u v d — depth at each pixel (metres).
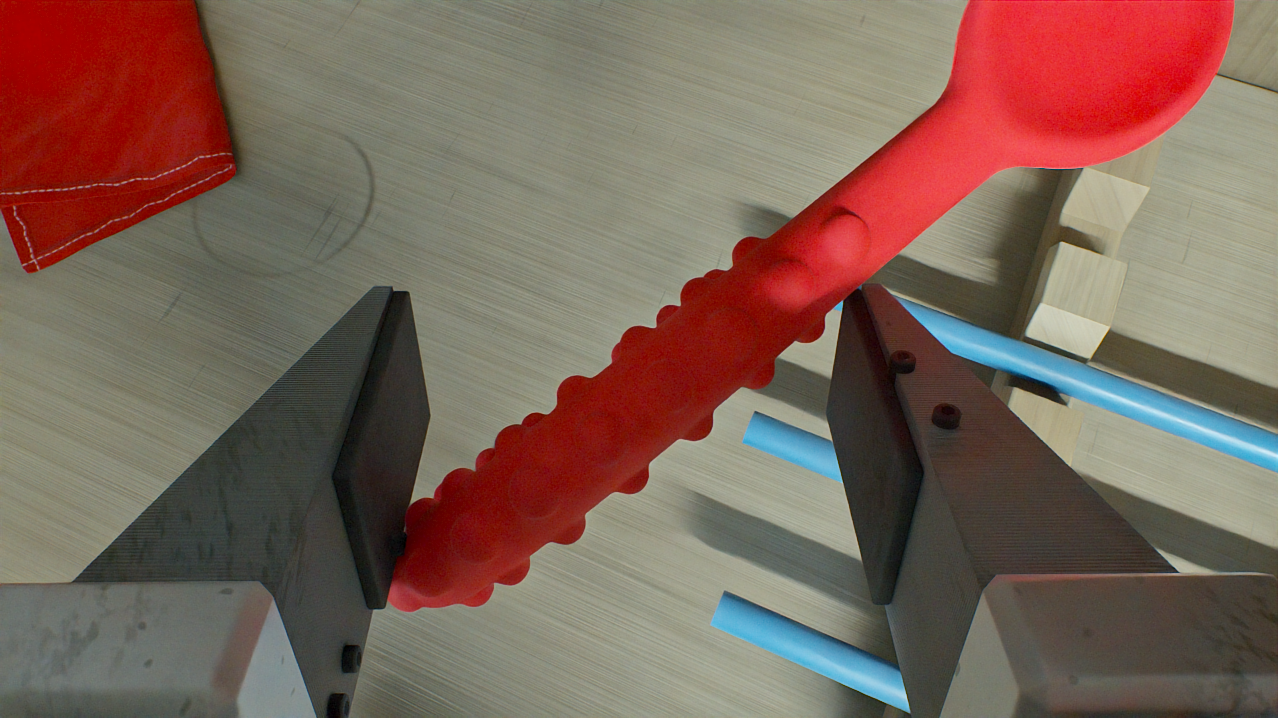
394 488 0.109
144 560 0.081
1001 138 0.113
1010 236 0.360
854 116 0.384
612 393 0.099
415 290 0.359
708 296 0.104
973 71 0.115
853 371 0.114
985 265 0.356
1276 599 0.073
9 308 0.360
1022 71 0.121
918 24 0.401
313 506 0.087
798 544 0.318
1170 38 0.127
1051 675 0.068
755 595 0.312
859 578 0.313
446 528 0.103
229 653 0.069
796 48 0.398
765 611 0.277
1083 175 0.326
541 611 0.312
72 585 0.074
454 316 0.354
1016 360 0.304
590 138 0.383
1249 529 0.315
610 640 0.307
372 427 0.100
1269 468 0.294
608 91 0.392
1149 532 0.316
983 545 0.083
